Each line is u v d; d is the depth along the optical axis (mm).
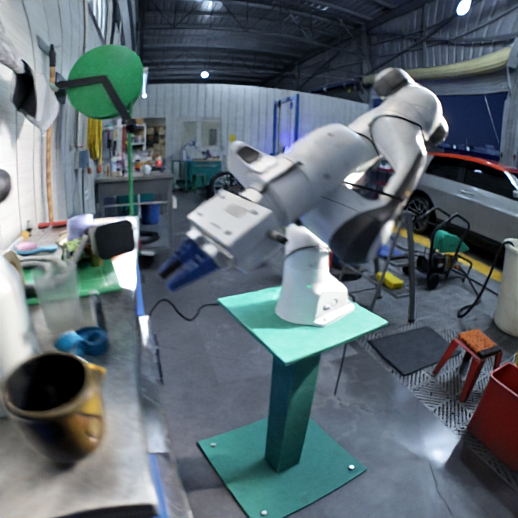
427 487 894
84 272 617
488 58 4927
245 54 13956
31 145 946
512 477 903
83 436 196
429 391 1467
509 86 4800
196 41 11849
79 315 459
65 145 1487
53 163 1284
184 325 2121
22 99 703
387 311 2367
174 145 8407
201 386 1560
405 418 1303
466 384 1334
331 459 1106
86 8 1432
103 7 2359
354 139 427
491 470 926
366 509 847
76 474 197
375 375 1648
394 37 7805
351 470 1036
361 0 7415
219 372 1677
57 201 1397
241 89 8412
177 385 1553
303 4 8158
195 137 7866
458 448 1045
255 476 1033
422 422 1255
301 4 8138
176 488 436
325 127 439
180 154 8530
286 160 408
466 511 803
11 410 167
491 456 980
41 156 1087
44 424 172
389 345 1912
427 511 808
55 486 183
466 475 916
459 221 3950
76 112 1529
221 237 372
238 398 1490
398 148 492
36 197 1064
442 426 1199
